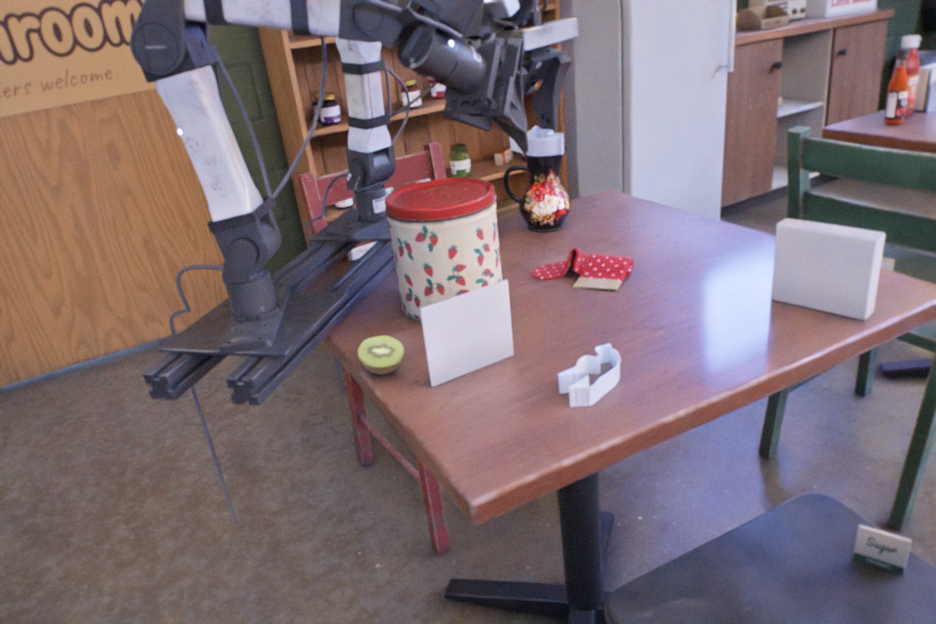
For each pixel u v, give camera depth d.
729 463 1.839
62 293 2.678
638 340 0.929
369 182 1.310
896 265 1.749
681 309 0.997
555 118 1.031
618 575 1.544
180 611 1.590
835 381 2.123
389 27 0.804
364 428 1.941
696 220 1.323
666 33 2.762
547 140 1.005
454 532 1.720
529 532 1.691
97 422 2.400
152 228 2.760
